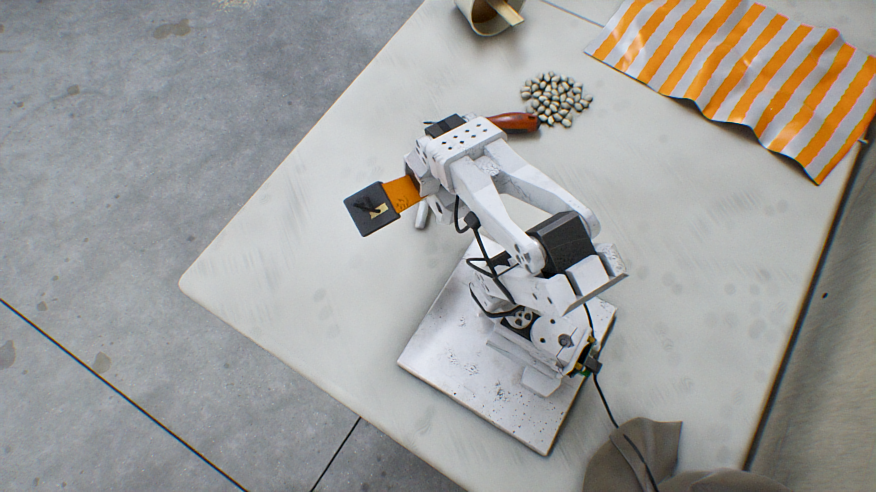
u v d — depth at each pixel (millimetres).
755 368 538
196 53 1676
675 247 593
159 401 1240
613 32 721
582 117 666
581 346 453
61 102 1599
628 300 568
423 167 414
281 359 552
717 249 592
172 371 1269
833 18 733
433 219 608
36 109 1589
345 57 1667
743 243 595
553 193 334
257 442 1203
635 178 630
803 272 580
